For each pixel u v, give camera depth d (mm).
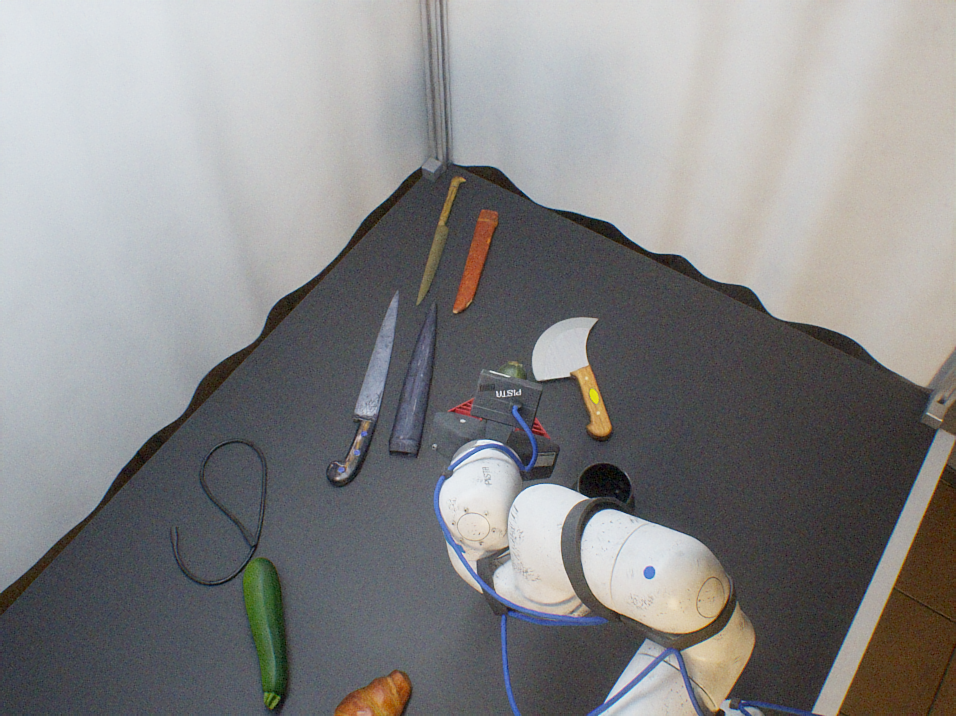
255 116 1257
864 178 1242
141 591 1269
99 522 1328
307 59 1272
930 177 1195
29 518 1236
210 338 1428
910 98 1121
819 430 1401
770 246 1454
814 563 1282
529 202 1670
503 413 944
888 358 1448
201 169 1196
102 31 976
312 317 1530
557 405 1431
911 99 1122
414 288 1562
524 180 1657
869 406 1424
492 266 1587
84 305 1150
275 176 1359
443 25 1463
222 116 1205
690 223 1525
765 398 1434
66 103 972
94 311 1168
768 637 1225
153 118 1094
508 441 982
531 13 1370
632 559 722
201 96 1143
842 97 1174
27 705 1182
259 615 1203
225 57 1156
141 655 1219
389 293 1557
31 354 1098
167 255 1248
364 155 1547
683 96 1319
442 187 1693
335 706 1181
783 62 1188
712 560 720
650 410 1424
